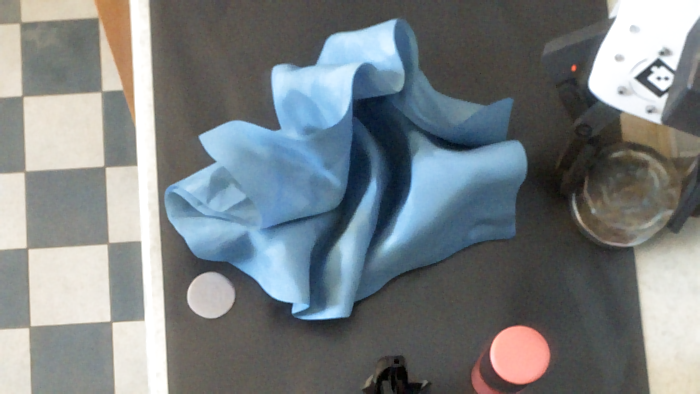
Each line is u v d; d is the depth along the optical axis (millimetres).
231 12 729
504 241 706
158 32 727
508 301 701
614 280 702
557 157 714
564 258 704
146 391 1464
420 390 683
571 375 694
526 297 701
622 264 704
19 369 1469
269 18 728
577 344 696
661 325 699
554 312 699
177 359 696
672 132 696
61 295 1483
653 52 597
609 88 623
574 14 728
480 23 727
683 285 702
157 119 719
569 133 716
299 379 694
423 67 723
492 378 634
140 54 727
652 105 622
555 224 708
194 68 723
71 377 1467
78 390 1464
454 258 705
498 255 705
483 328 698
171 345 697
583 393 692
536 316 699
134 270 1487
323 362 695
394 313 700
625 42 600
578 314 699
